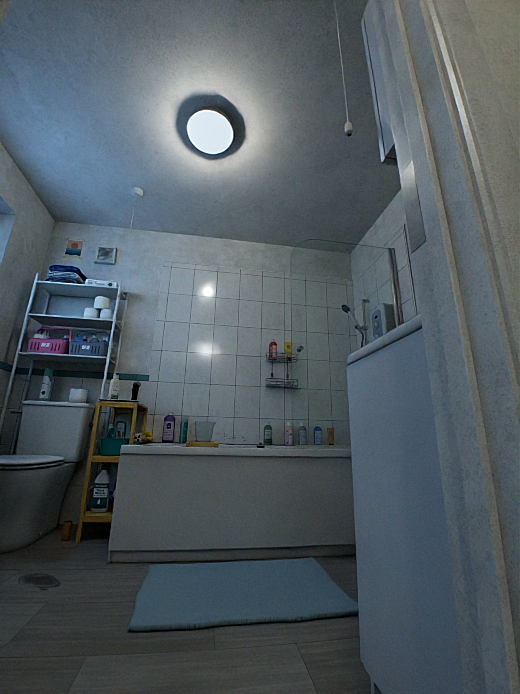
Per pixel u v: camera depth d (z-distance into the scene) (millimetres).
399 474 603
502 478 306
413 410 576
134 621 954
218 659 820
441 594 469
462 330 361
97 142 1867
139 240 2659
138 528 1471
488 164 374
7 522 1490
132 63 1448
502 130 392
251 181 2152
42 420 1983
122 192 2269
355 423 803
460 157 389
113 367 2331
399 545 584
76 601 1081
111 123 1748
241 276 2710
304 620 1009
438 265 404
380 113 755
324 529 1604
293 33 1324
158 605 1065
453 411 363
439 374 406
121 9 1247
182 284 2600
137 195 2252
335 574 1377
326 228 2622
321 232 2676
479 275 352
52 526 1839
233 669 784
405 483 582
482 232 357
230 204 2375
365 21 867
